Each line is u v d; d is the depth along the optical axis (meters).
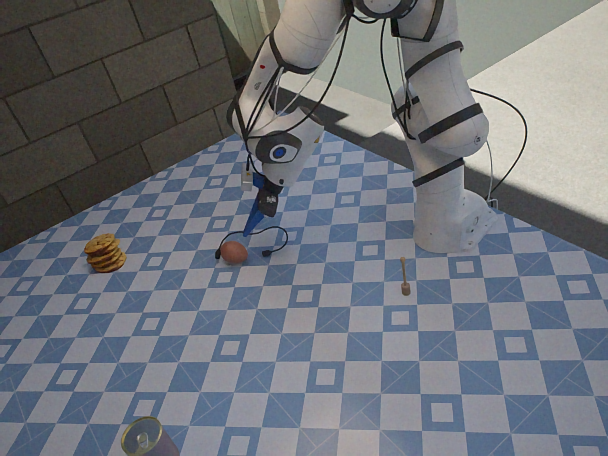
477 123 1.020
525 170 2.710
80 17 2.049
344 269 1.302
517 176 2.684
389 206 1.464
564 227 2.339
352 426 0.975
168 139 2.487
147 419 0.973
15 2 1.906
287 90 4.385
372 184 1.561
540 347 1.030
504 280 1.178
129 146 2.391
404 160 2.992
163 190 1.759
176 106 2.441
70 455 1.040
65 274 1.500
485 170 2.774
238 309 1.264
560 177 2.613
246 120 1.129
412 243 1.329
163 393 1.113
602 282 1.124
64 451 1.050
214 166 1.820
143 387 1.136
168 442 0.960
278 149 1.115
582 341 1.023
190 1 2.281
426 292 1.194
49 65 2.054
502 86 3.449
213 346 1.188
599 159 2.666
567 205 2.446
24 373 1.233
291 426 0.998
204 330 1.231
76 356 1.244
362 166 1.646
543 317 1.083
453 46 0.970
